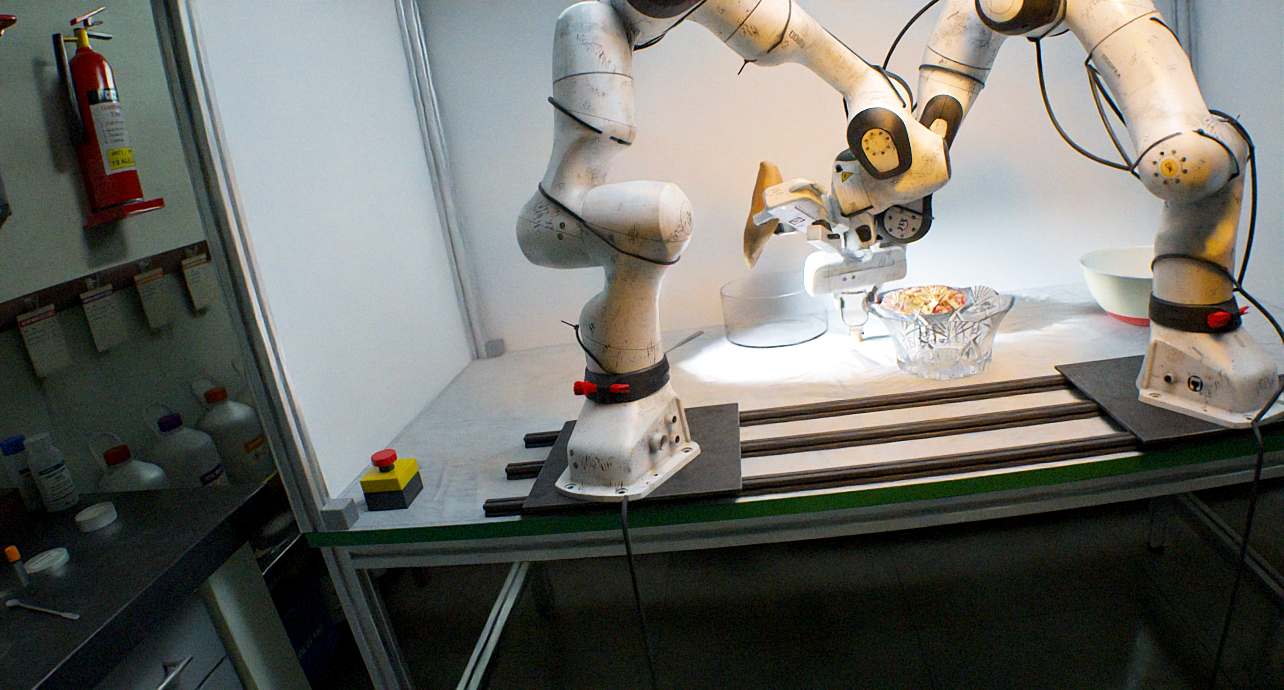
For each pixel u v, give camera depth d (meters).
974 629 1.662
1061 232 1.582
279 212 1.076
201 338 1.937
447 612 2.105
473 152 1.683
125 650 0.825
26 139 1.383
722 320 1.749
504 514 1.008
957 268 1.641
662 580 2.102
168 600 0.915
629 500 0.943
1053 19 0.893
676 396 1.032
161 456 1.583
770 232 1.231
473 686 1.457
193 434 1.649
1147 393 0.939
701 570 2.117
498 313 1.808
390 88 1.498
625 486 0.959
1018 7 0.896
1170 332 0.906
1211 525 1.479
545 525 0.992
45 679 0.700
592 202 0.933
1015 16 0.905
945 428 1.015
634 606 2.004
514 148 1.669
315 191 1.183
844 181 1.110
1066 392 1.075
